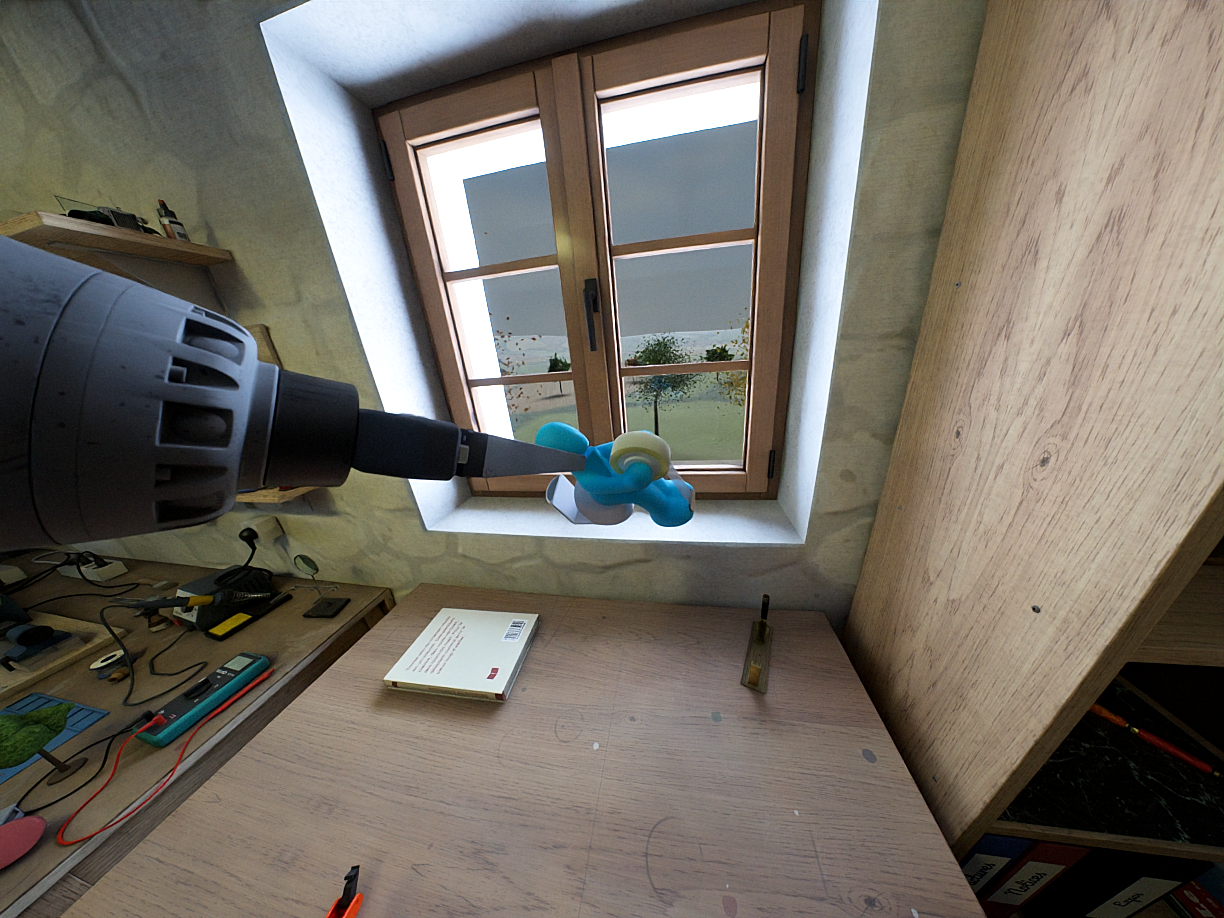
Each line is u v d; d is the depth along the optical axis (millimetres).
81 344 80
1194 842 297
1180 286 185
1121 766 359
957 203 343
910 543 434
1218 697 365
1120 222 211
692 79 505
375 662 566
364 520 766
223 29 430
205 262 551
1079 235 235
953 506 362
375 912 291
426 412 754
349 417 145
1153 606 204
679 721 443
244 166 501
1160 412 195
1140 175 199
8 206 605
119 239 434
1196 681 383
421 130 579
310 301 568
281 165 490
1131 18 198
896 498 464
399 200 632
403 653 582
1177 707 399
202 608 711
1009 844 340
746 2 460
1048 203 255
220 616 740
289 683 631
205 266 567
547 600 696
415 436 146
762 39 458
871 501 527
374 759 417
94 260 490
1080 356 238
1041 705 264
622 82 505
